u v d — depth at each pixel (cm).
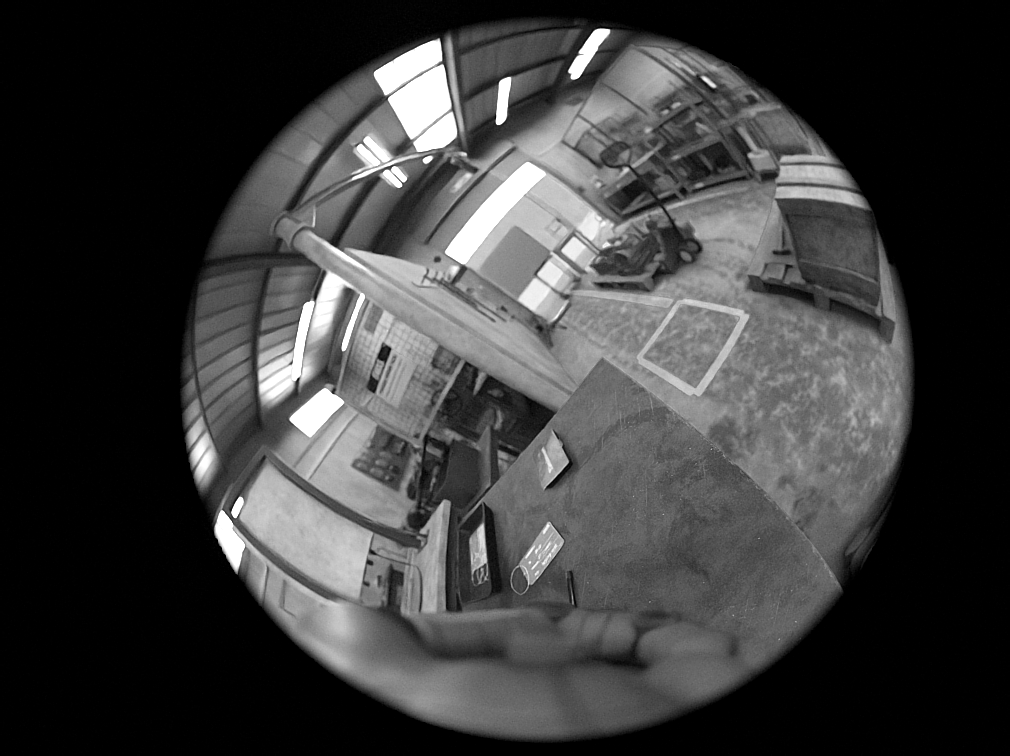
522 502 42.0
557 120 238.0
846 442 20.7
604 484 29.1
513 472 51.9
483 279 368.5
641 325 168.8
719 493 15.7
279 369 148.1
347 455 234.8
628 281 194.6
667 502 20.1
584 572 21.7
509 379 120.5
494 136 241.0
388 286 87.8
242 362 64.7
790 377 55.4
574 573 22.6
